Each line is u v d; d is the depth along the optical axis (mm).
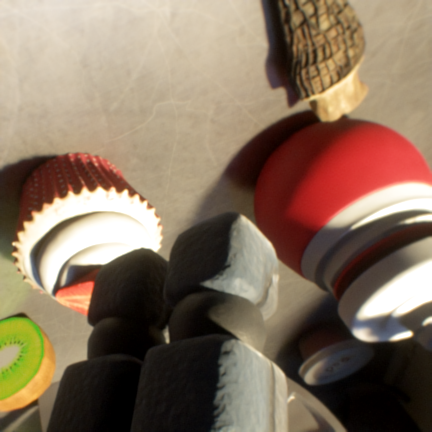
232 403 54
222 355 57
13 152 202
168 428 56
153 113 206
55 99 190
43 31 171
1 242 238
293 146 219
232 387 55
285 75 212
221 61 198
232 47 195
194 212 260
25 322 278
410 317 188
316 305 384
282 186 215
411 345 429
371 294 183
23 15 166
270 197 221
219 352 57
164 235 268
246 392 56
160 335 79
